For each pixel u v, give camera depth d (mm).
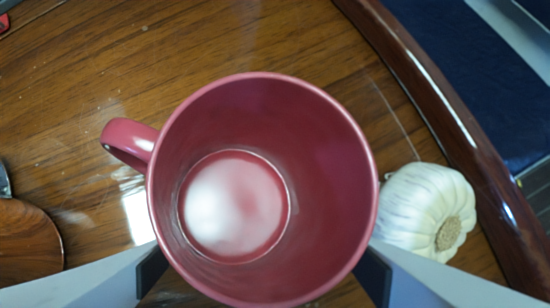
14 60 293
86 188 204
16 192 231
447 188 59
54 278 71
